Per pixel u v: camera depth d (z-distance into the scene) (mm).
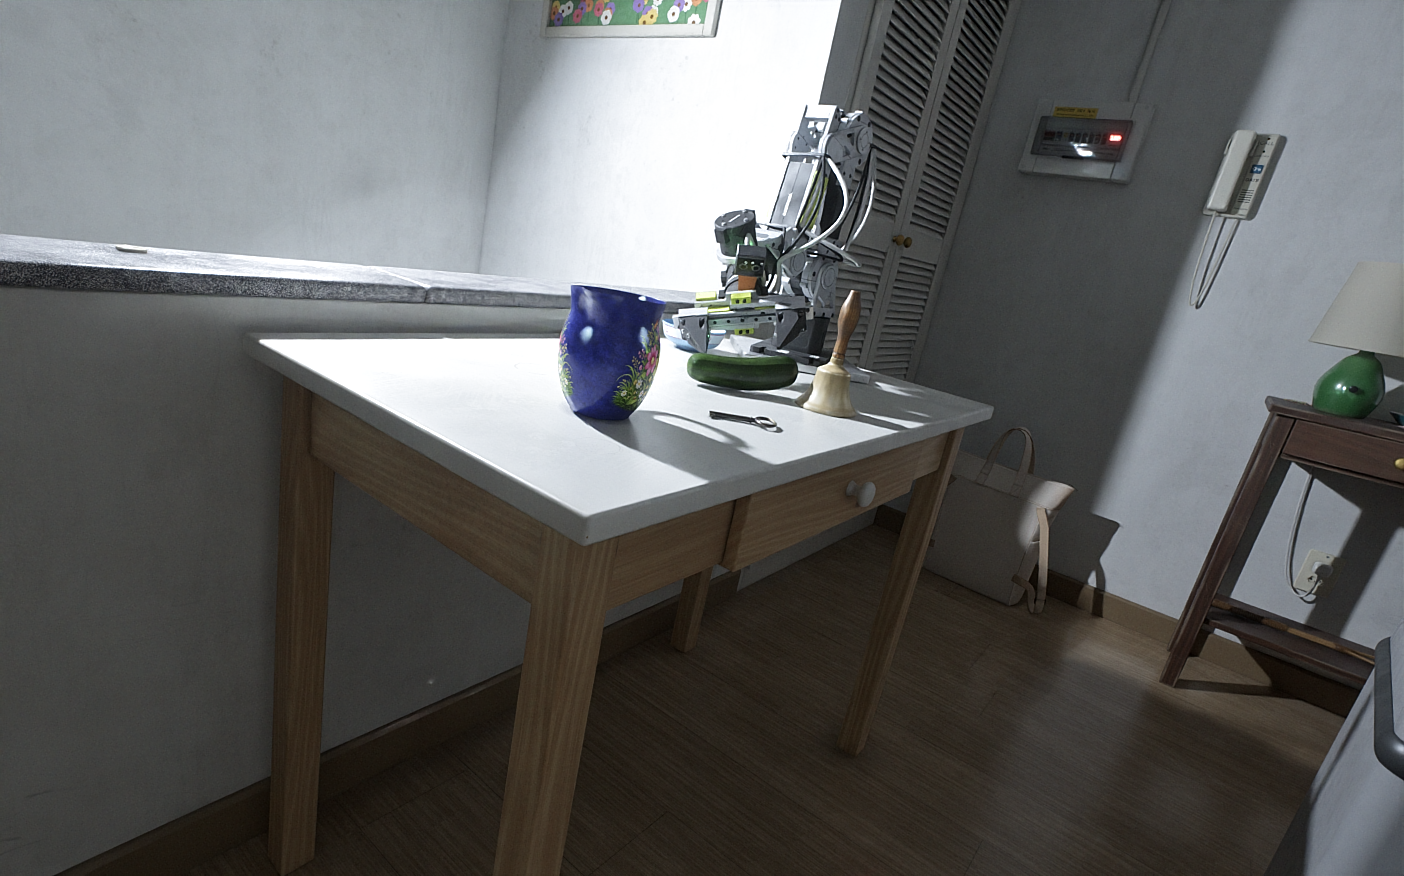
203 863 970
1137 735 1685
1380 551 1893
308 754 937
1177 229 2075
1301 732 1844
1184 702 1876
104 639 798
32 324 666
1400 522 1864
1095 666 1974
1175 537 2162
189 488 815
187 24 1551
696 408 827
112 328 713
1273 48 1911
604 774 1259
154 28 1512
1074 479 2314
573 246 2051
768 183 1649
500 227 2235
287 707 894
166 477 793
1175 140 2056
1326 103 1862
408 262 2124
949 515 2340
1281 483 1997
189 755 918
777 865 1139
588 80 1948
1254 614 1917
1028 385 2368
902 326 2317
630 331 671
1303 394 1948
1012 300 2369
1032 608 2216
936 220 2231
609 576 570
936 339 2536
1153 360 2147
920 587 2267
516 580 600
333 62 1793
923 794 1358
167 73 1550
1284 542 2008
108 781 852
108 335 712
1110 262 2186
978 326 2444
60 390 697
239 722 957
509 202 2197
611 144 1923
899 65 1736
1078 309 2253
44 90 1417
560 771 605
